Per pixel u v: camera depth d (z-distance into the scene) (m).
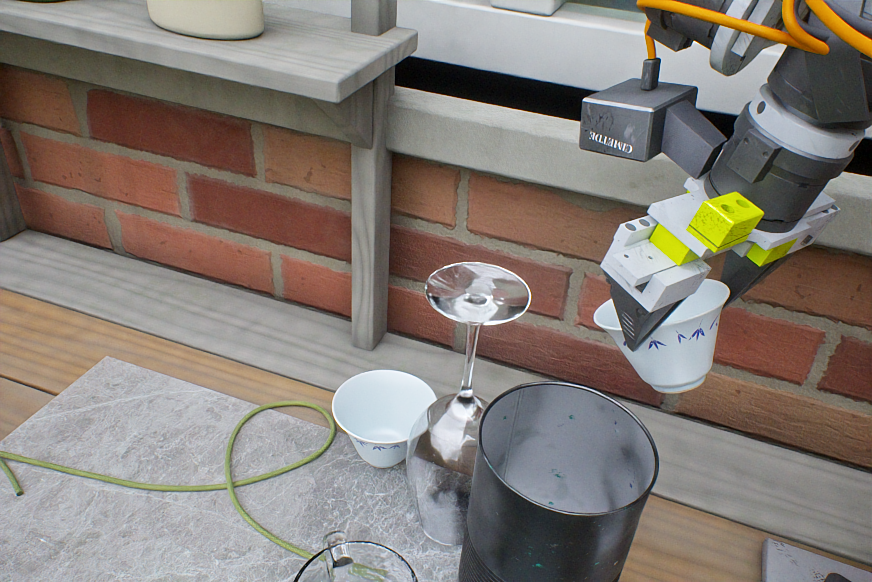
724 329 0.689
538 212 0.695
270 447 0.666
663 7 0.366
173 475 0.634
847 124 0.377
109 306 0.822
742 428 0.738
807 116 0.389
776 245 0.424
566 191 0.674
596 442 0.475
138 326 0.797
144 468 0.638
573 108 0.662
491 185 0.697
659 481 0.666
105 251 0.912
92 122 0.835
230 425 0.685
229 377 0.740
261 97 0.696
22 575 0.551
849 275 0.623
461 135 0.643
